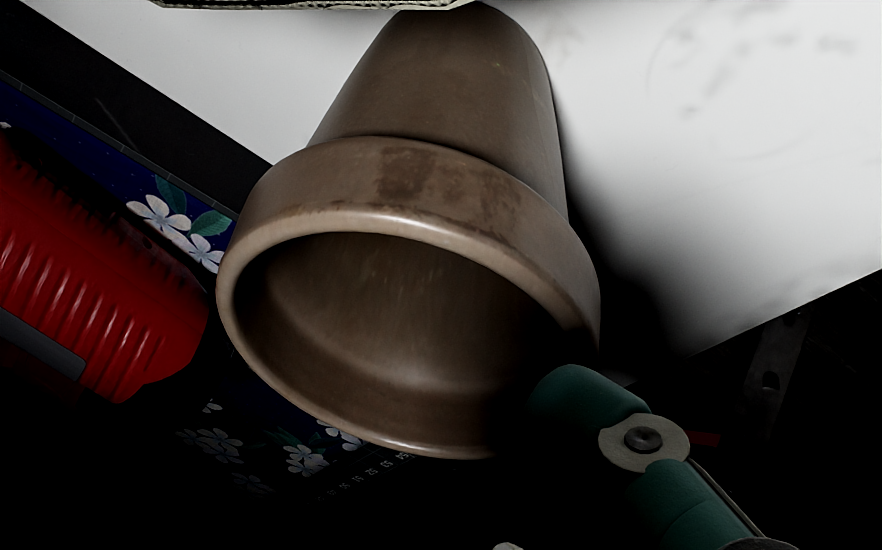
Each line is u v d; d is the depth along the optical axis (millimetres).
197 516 860
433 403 280
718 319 365
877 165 280
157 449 726
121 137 400
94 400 666
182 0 162
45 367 496
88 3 293
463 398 278
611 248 341
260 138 331
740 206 308
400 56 234
